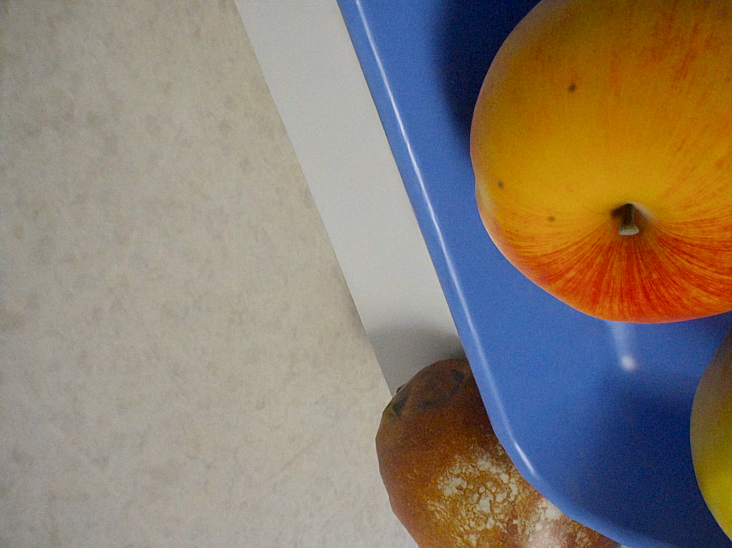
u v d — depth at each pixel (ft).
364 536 1.270
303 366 1.101
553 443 0.704
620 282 0.418
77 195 0.798
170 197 0.888
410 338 0.982
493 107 0.413
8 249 0.749
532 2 0.562
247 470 1.040
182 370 0.933
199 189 0.918
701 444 0.475
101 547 0.875
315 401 1.131
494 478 0.787
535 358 0.673
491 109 0.415
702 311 0.414
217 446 0.993
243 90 0.951
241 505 1.040
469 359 0.643
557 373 0.696
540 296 0.656
